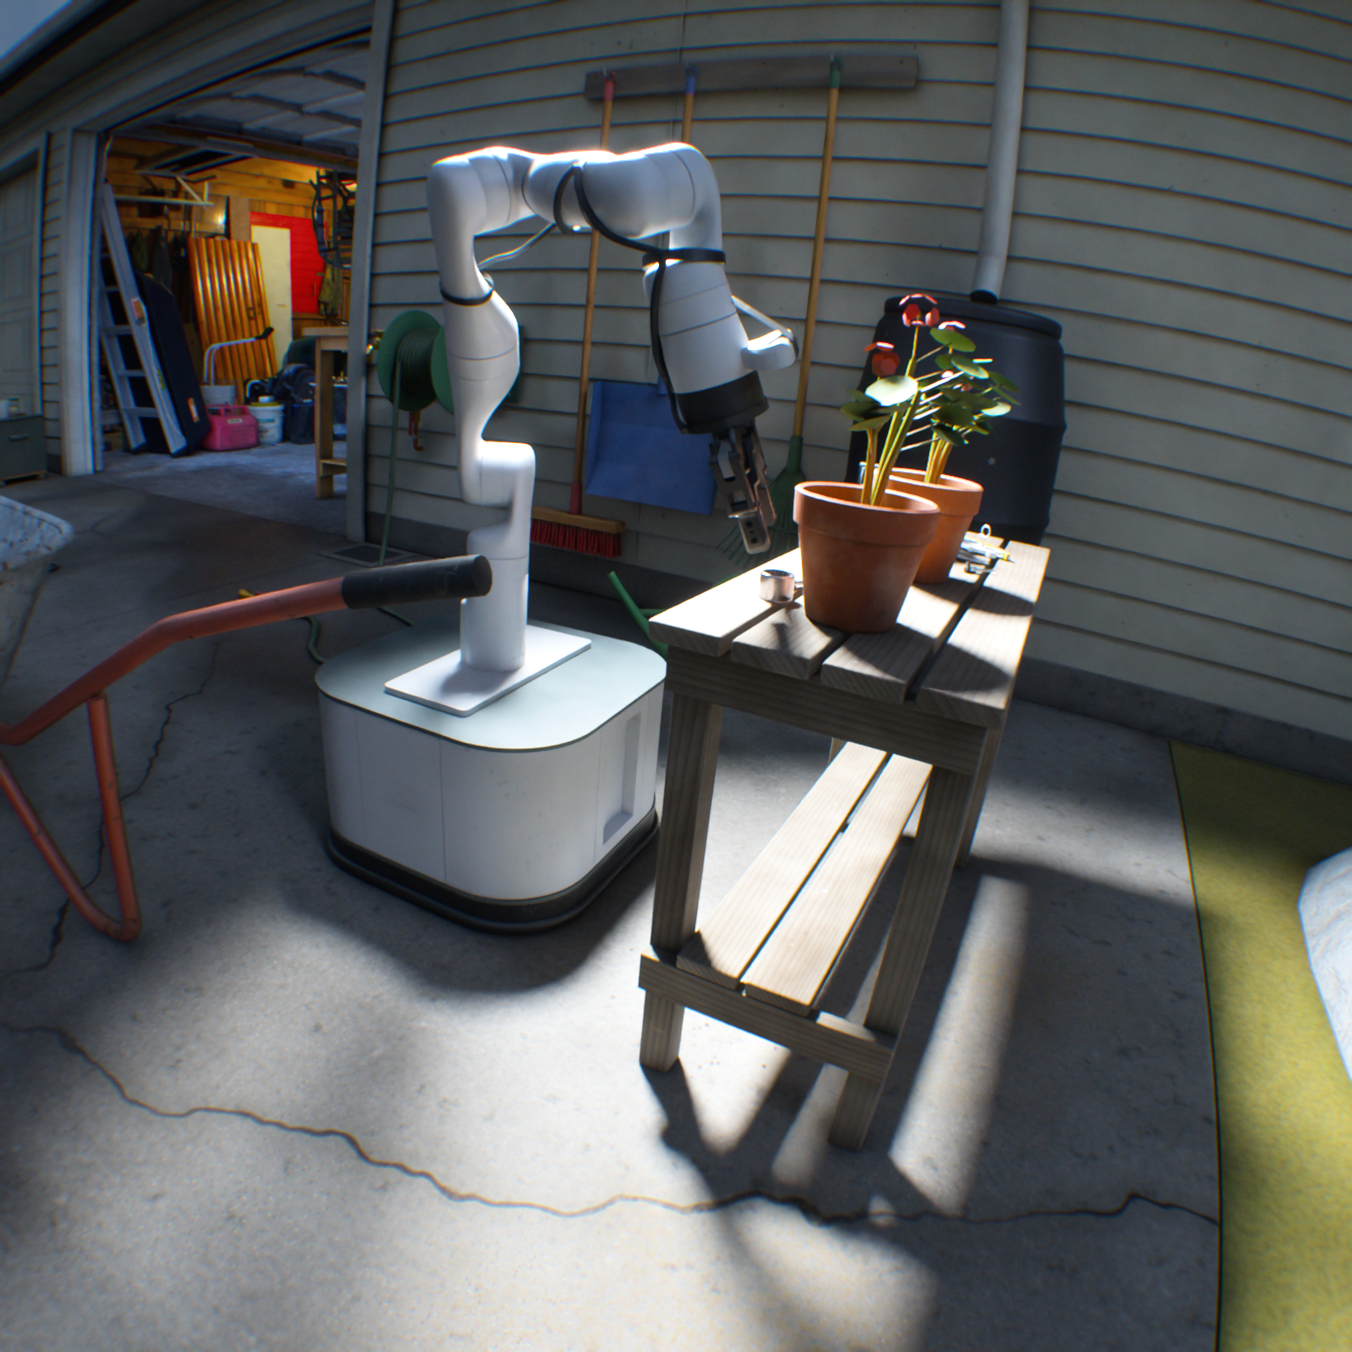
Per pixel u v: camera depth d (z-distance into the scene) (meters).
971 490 0.870
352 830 1.179
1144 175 1.662
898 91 1.865
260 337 6.205
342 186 6.891
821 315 2.145
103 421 4.987
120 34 2.989
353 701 1.099
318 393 3.722
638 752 1.268
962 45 1.753
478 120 2.429
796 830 1.074
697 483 2.360
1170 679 1.986
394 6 2.430
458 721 1.077
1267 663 1.852
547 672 1.267
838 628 0.722
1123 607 2.002
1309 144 1.442
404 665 1.237
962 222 1.907
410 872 1.146
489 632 1.199
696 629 0.689
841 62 1.829
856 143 1.957
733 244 2.197
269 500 3.817
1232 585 1.853
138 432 5.156
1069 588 2.057
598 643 1.409
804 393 2.152
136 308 4.436
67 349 3.997
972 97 1.788
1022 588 0.961
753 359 0.666
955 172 1.874
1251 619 1.845
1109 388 1.866
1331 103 1.376
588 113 2.257
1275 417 1.691
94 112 3.359
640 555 2.618
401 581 0.643
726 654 0.703
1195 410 1.780
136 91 3.151
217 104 3.918
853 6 1.834
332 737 1.141
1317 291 1.551
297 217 8.425
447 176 0.771
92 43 3.014
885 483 0.703
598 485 2.488
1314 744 1.831
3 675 0.810
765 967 0.815
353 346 2.886
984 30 1.710
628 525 2.604
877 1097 0.788
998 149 1.725
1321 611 1.755
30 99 3.615
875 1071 0.754
